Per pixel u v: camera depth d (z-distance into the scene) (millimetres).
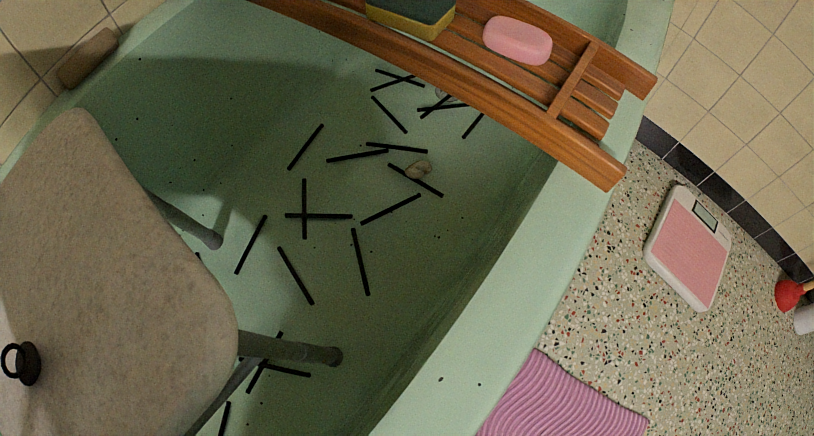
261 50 677
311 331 662
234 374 348
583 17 688
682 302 787
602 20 612
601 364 739
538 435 680
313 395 614
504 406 710
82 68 395
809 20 344
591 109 378
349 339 656
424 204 764
